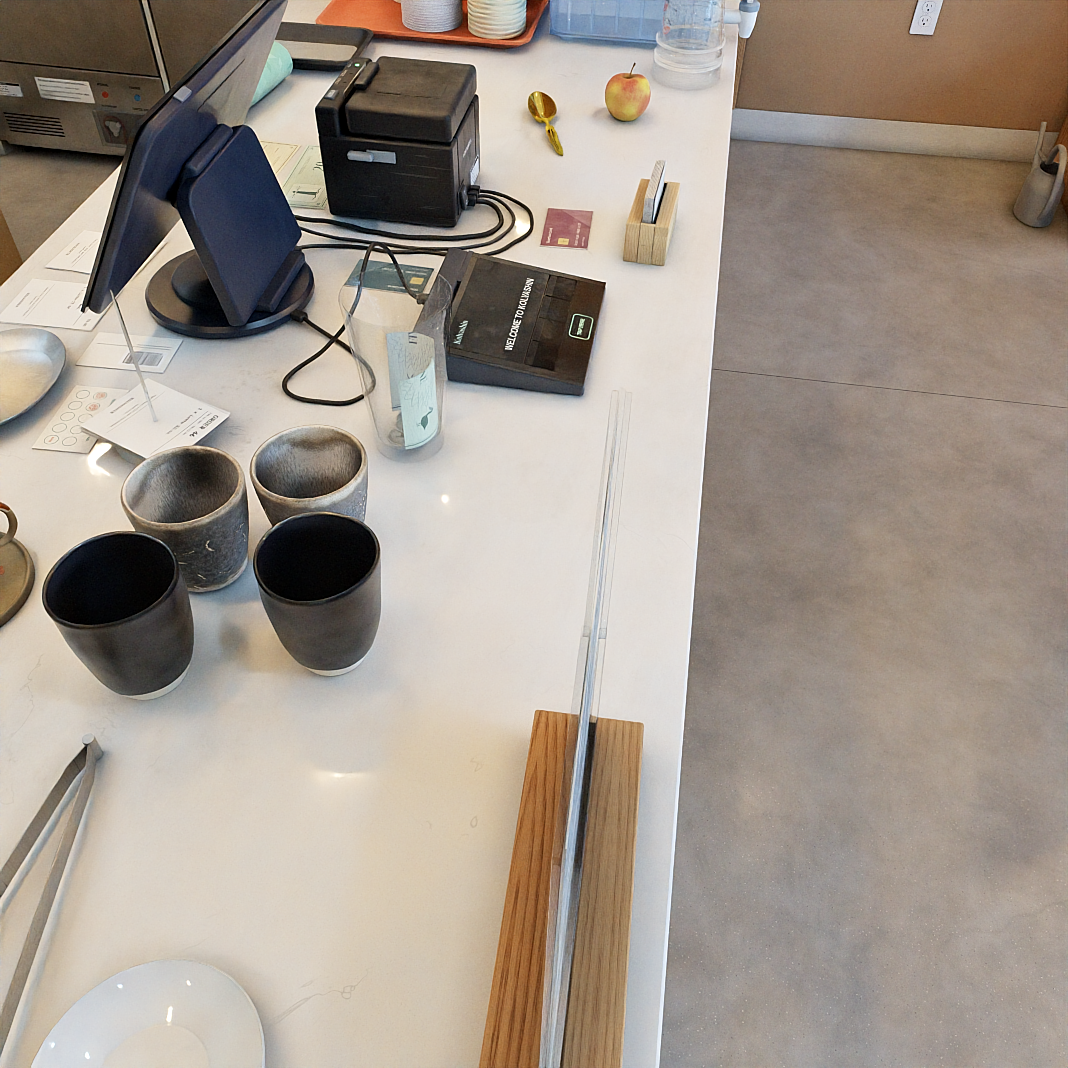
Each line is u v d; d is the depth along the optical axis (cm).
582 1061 50.6
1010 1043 140.6
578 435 89.0
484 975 56.5
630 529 81.0
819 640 189.0
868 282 275.6
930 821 163.6
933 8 298.6
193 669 70.8
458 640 72.9
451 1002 55.5
